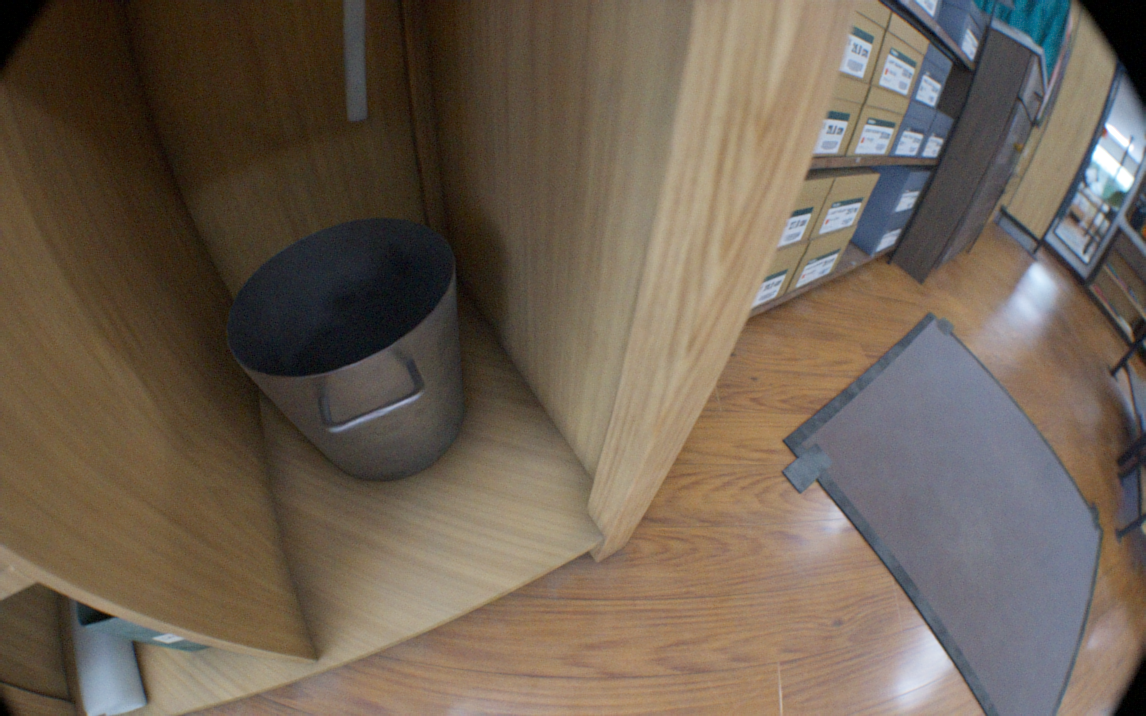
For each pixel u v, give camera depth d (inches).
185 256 14.87
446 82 16.29
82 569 4.26
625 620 18.77
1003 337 35.91
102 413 6.77
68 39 3.65
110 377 7.50
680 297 7.77
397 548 16.76
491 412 21.45
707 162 5.80
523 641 17.95
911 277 40.81
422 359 14.04
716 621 18.66
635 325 9.52
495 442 20.38
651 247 7.91
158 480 8.61
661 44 6.37
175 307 12.93
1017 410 28.07
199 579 8.61
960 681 14.27
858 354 31.25
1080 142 34.59
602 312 12.78
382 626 14.57
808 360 30.37
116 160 8.48
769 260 7.30
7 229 3.29
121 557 5.71
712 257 6.62
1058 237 63.29
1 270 3.22
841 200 25.13
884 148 22.96
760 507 22.71
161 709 9.69
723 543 21.36
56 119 4.44
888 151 23.63
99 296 7.46
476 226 20.21
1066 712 8.94
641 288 8.76
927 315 35.90
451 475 19.15
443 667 16.83
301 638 12.98
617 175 9.44
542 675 16.94
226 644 8.36
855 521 21.78
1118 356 40.68
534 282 16.50
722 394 27.84
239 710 13.41
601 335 13.40
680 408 10.22
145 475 8.02
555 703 16.10
